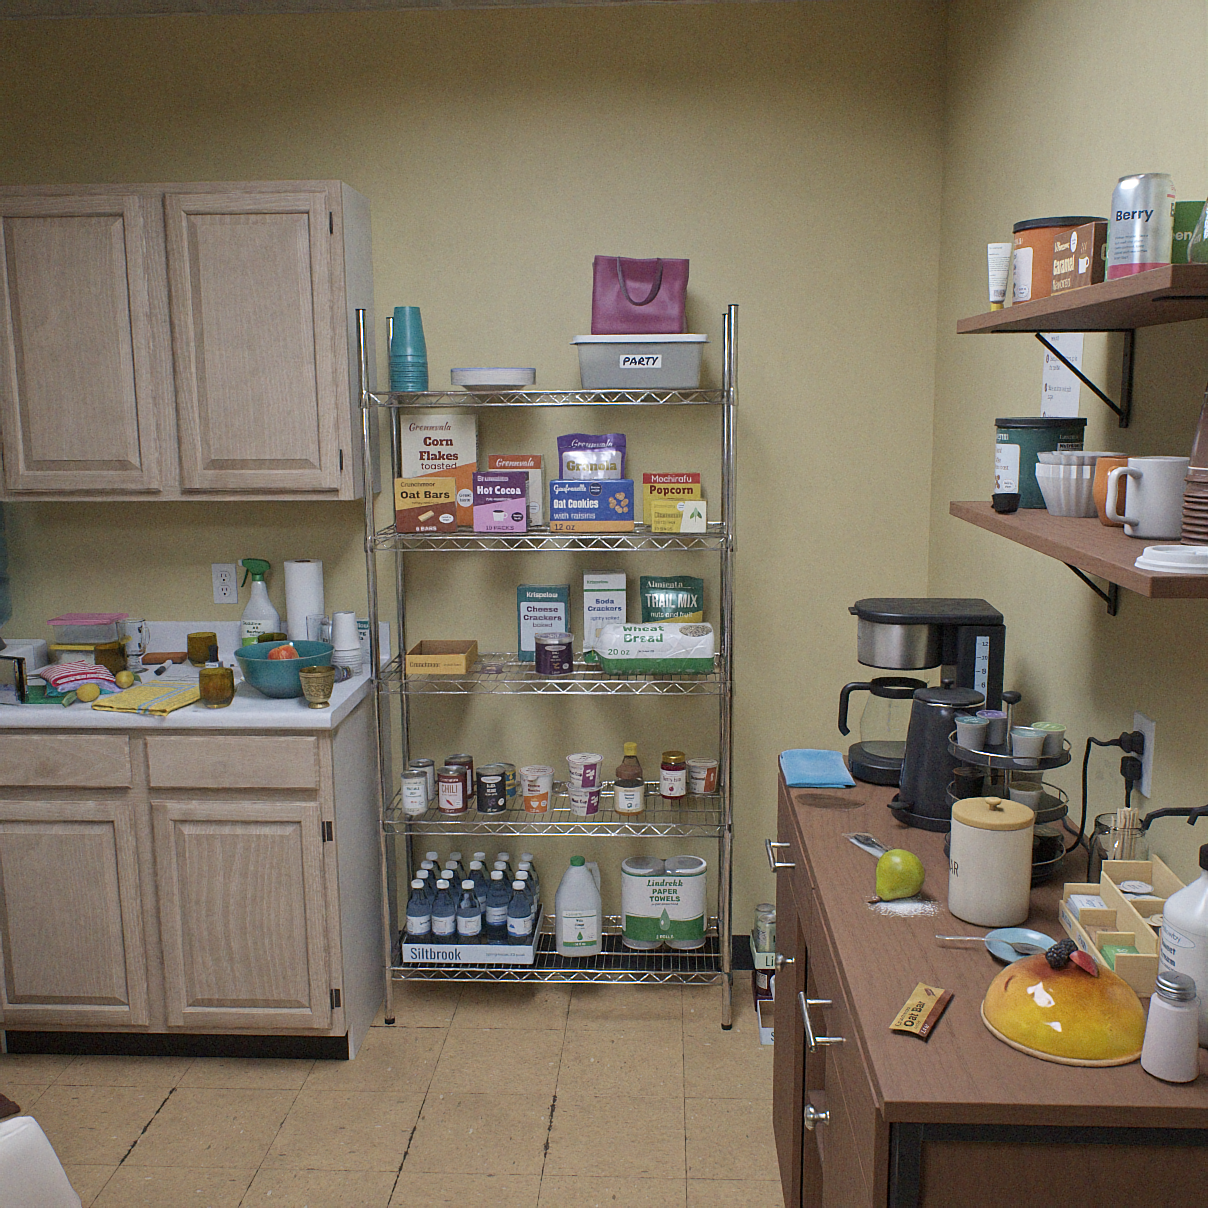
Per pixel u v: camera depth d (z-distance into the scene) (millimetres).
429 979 3229
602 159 3195
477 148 3205
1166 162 1740
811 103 3146
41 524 3433
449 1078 2994
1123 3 1904
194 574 3437
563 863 3530
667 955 3559
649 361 3003
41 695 3009
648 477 3230
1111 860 1700
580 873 3268
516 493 3085
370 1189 2576
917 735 2098
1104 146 1987
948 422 3091
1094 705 2032
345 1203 2532
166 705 2845
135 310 2996
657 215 3212
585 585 3233
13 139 3258
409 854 3516
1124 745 1810
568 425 3316
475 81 3177
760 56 3133
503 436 3329
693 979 3492
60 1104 2897
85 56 3213
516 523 3099
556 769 3483
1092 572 1348
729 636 3032
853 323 3234
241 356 3003
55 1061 3086
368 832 3226
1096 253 1608
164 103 3224
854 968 1583
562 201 3217
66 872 2926
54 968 2972
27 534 3440
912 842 2026
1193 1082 1316
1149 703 1800
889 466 3293
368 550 3035
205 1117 2840
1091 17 2048
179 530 3417
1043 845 1869
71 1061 3085
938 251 3193
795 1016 2165
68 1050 3114
